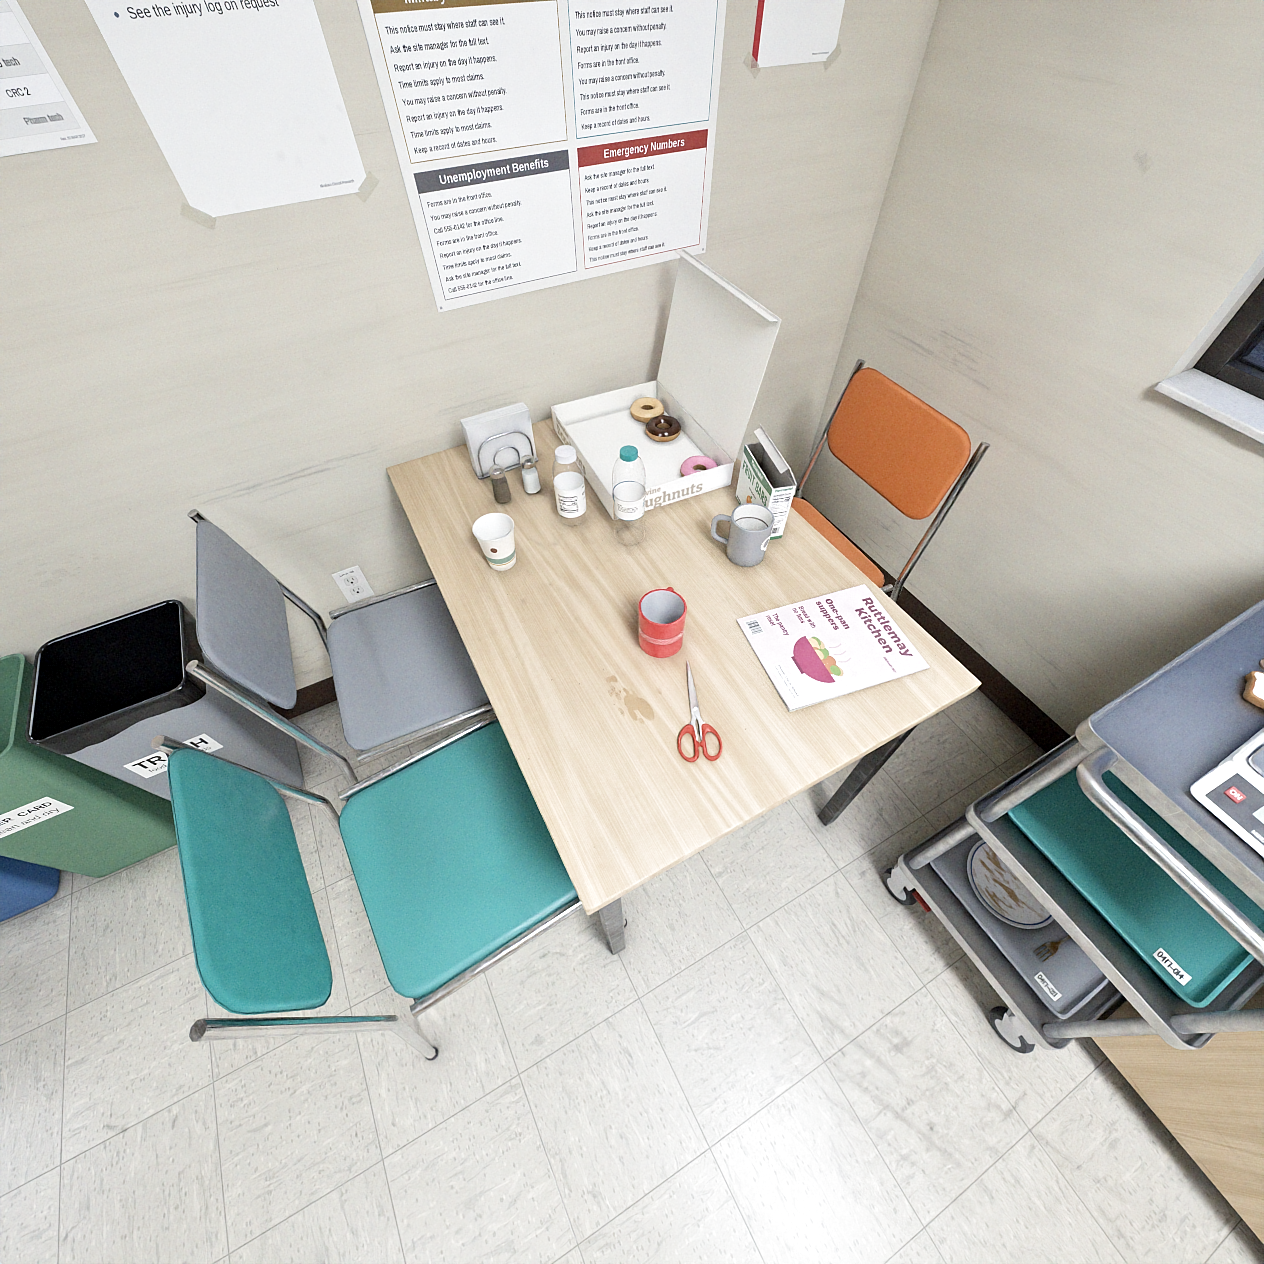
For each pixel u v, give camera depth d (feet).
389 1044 4.090
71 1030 4.138
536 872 3.471
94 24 2.291
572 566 3.629
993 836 3.205
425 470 4.252
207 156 2.725
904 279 4.872
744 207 4.229
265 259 3.119
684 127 3.641
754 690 3.055
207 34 2.454
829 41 3.674
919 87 4.149
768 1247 3.442
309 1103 3.884
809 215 4.533
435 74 2.905
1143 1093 3.560
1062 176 3.615
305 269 3.238
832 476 6.634
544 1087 3.935
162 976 4.354
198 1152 3.724
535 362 4.325
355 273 3.369
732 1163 3.683
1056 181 3.654
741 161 3.975
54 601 3.863
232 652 3.137
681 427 4.505
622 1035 4.115
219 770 2.783
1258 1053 2.782
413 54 2.813
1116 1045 3.613
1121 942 2.907
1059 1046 3.497
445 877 3.454
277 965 2.353
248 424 3.674
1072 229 3.682
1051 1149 3.696
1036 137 3.652
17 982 4.325
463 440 4.504
